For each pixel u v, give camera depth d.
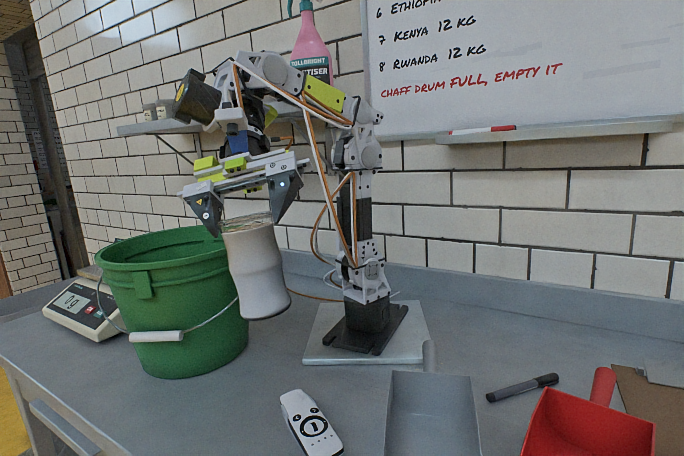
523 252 0.846
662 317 0.707
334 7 0.966
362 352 0.718
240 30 1.156
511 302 0.856
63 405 0.652
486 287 0.881
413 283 0.986
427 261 0.982
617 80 0.679
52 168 3.342
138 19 1.418
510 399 0.586
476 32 0.787
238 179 0.522
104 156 1.793
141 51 1.452
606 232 0.751
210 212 0.508
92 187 1.933
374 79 0.936
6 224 3.060
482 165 0.853
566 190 0.773
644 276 0.733
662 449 0.475
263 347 0.788
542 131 0.705
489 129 0.768
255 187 0.551
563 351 0.701
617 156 0.714
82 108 1.806
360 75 0.969
